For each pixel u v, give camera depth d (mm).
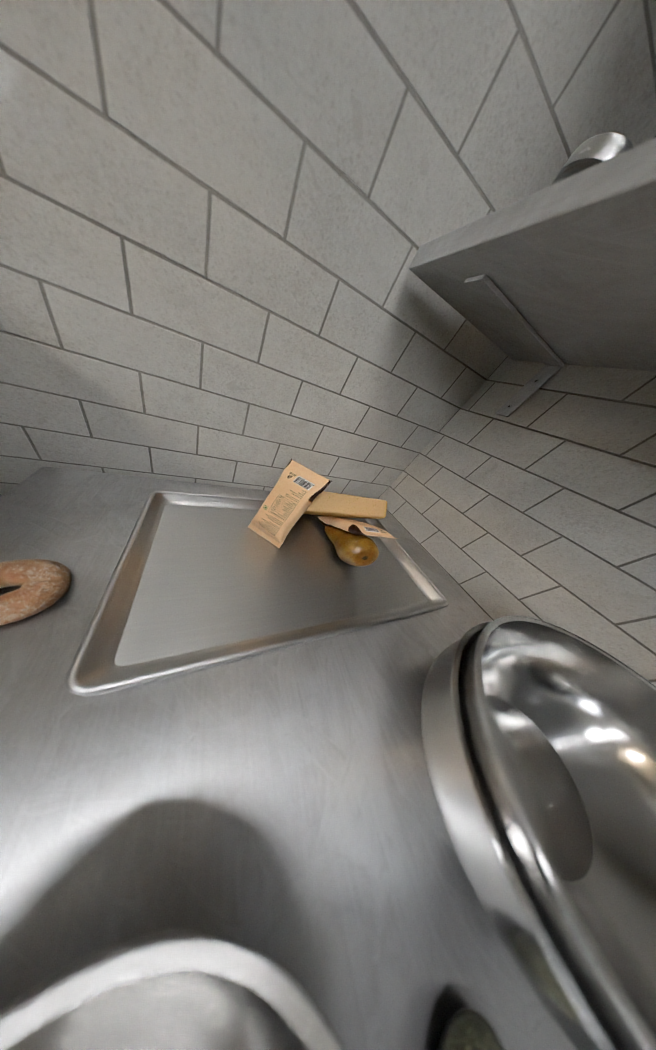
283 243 255
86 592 237
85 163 192
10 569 212
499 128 231
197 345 307
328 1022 114
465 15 184
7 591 215
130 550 259
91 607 227
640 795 210
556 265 199
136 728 172
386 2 173
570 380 362
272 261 264
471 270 246
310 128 205
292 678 235
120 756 159
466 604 438
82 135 183
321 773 186
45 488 330
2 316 245
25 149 181
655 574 279
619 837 191
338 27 175
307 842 156
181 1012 101
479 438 477
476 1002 131
